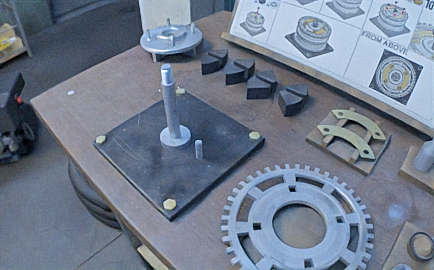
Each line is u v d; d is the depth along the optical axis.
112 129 0.414
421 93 0.392
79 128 0.434
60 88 0.515
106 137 0.403
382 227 0.307
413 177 0.345
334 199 0.311
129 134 0.407
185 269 0.282
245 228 0.289
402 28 0.392
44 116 0.457
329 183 0.328
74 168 1.157
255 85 0.468
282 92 0.455
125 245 1.168
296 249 0.271
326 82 0.480
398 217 0.315
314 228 0.305
